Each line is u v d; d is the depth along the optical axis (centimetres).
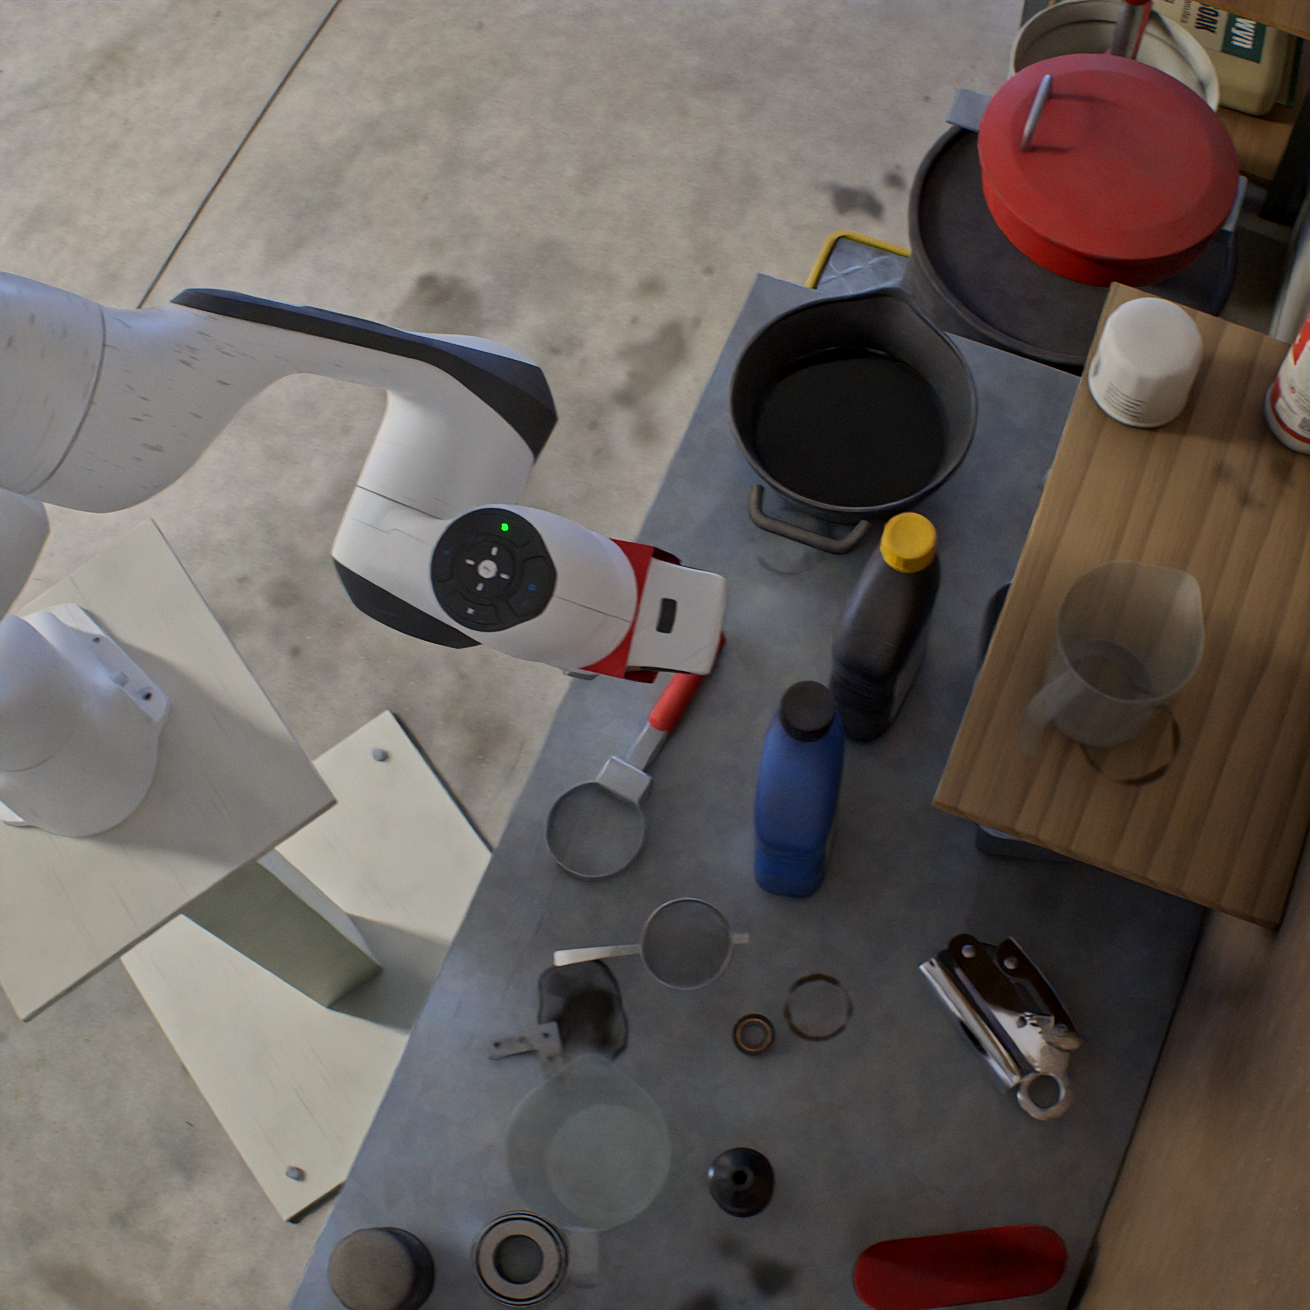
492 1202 127.7
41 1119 221.3
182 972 226.9
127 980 228.2
